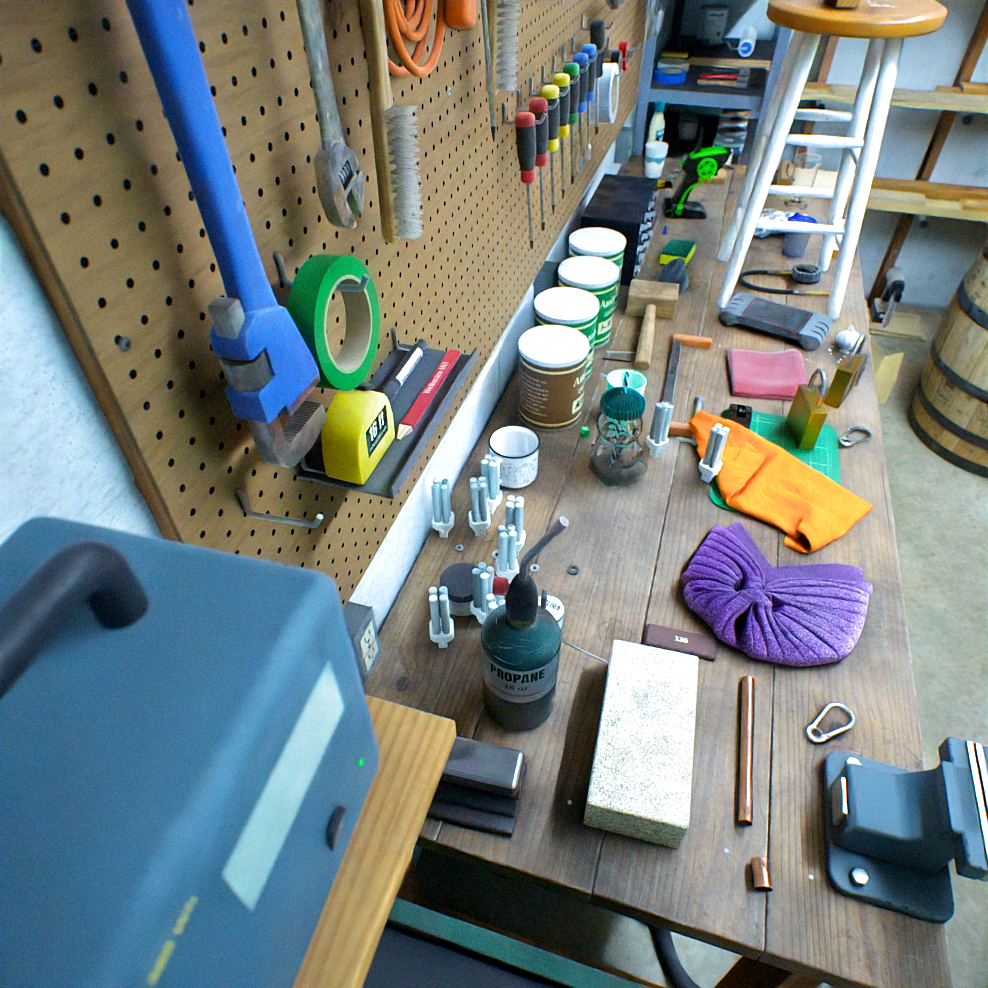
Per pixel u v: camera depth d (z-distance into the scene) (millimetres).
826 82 2928
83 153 385
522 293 1404
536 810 854
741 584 1061
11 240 377
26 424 409
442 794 848
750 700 942
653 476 1285
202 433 532
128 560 312
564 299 1434
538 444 1232
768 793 868
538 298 1436
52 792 238
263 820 271
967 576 2260
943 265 3337
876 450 1334
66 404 433
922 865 777
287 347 510
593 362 1555
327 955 353
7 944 206
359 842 392
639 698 891
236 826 250
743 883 794
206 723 255
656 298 1653
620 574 1119
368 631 892
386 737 436
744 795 851
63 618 248
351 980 345
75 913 211
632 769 825
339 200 561
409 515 1089
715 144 2537
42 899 214
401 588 1124
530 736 923
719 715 943
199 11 444
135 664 273
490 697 900
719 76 2473
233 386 488
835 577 1084
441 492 1100
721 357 1567
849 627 1002
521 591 780
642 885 793
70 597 249
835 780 849
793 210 2148
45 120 360
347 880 378
